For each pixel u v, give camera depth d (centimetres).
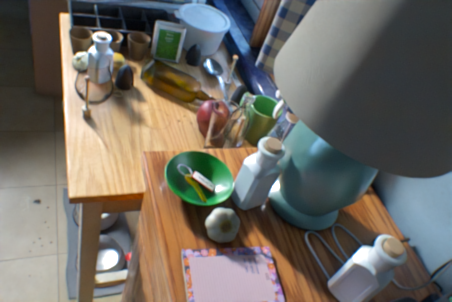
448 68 35.7
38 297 125.0
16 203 145.2
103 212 85.3
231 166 67.7
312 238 61.7
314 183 54.5
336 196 54.9
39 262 132.7
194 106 101.8
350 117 40.6
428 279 62.5
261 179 56.5
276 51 82.6
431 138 39.8
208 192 61.7
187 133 94.0
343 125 41.2
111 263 138.3
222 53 124.1
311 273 57.1
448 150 41.5
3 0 232.4
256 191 58.7
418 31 35.0
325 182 53.7
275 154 55.3
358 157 41.9
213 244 55.9
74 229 144.1
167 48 109.1
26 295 124.4
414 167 41.9
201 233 56.6
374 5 36.8
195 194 60.7
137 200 85.7
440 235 63.1
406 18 35.1
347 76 39.6
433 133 39.5
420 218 66.5
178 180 61.6
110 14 116.9
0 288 123.7
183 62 114.5
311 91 42.8
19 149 162.2
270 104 97.8
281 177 60.1
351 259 51.2
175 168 61.5
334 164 52.0
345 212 67.7
